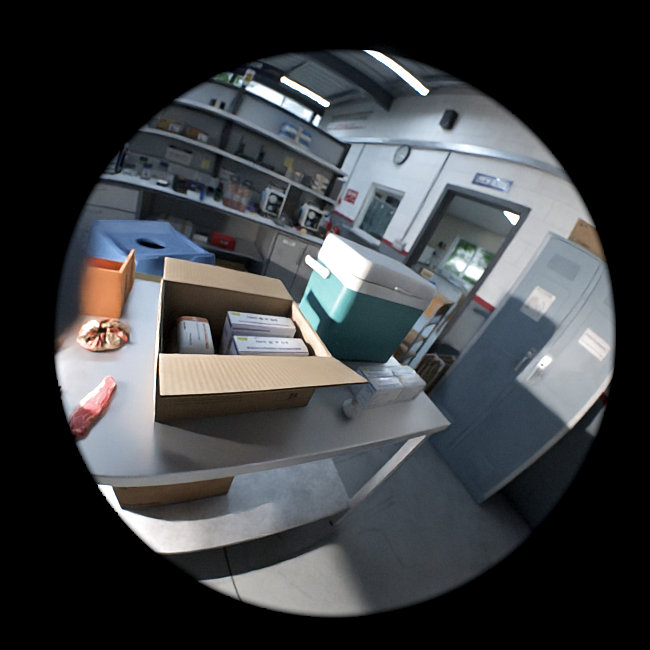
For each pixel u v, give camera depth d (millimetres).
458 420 1902
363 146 4101
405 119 3326
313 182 2578
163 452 361
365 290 675
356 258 642
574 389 1293
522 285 1618
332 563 1019
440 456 1969
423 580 1071
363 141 4069
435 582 1073
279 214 2202
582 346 1282
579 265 1318
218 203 2018
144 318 581
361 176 4091
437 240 7665
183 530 728
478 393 1801
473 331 2318
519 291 1633
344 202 4437
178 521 744
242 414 493
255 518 875
